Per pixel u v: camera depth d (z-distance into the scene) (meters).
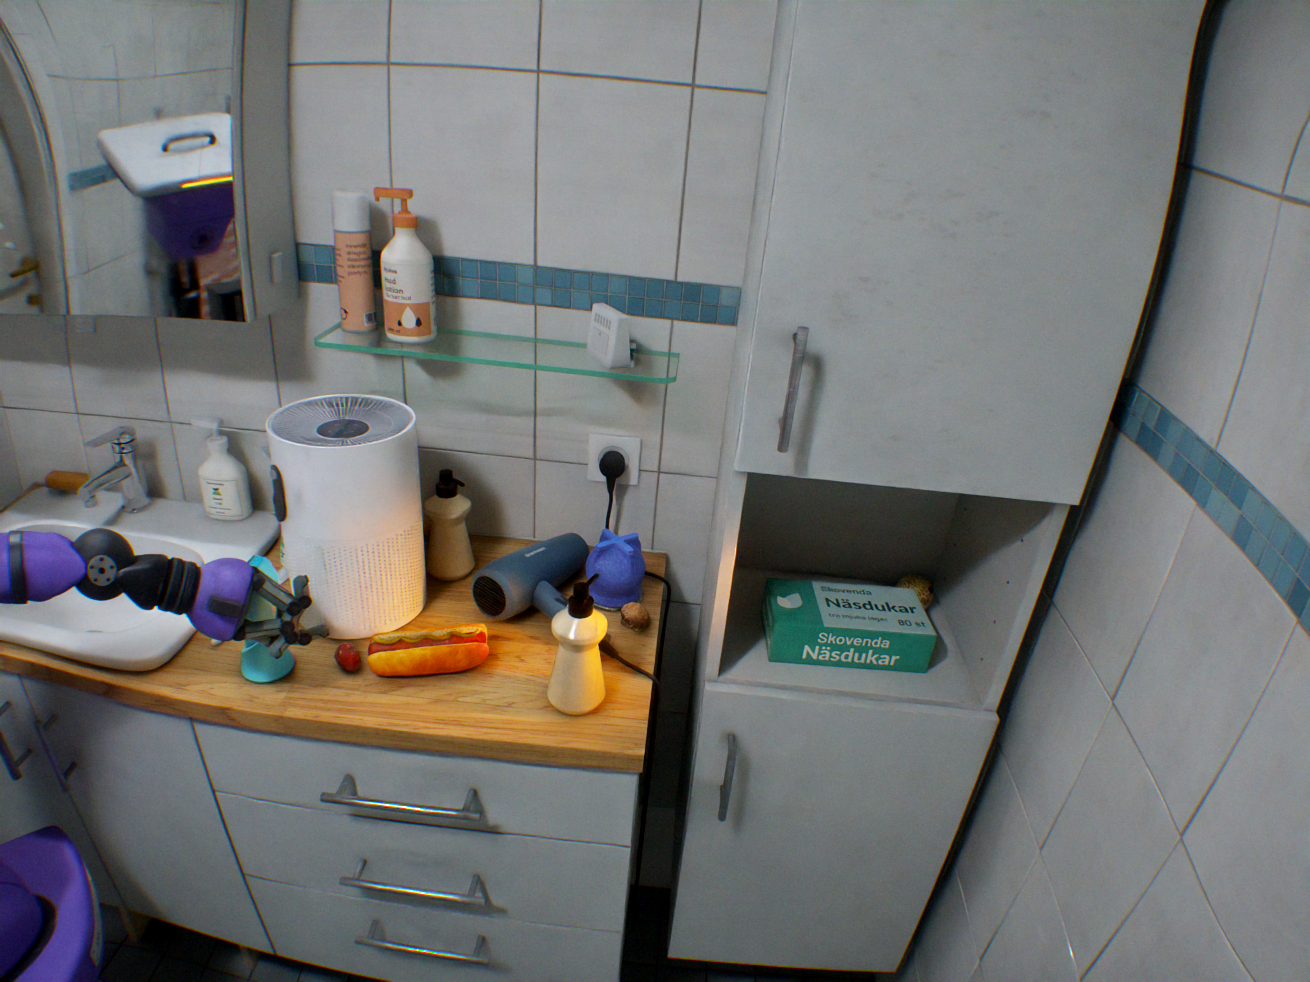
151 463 1.333
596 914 1.116
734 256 1.132
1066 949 0.865
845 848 1.196
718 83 1.033
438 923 1.149
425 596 1.169
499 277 1.162
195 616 0.851
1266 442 0.649
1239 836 0.600
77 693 0.991
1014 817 1.081
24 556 0.718
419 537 1.111
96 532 0.785
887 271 0.809
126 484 1.256
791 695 1.076
